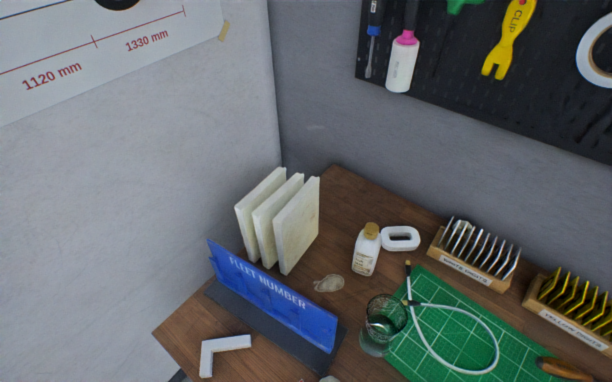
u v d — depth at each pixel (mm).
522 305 714
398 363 640
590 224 660
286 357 656
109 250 815
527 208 729
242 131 1012
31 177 601
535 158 654
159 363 1229
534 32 523
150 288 1000
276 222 635
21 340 733
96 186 711
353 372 634
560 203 674
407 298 733
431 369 631
